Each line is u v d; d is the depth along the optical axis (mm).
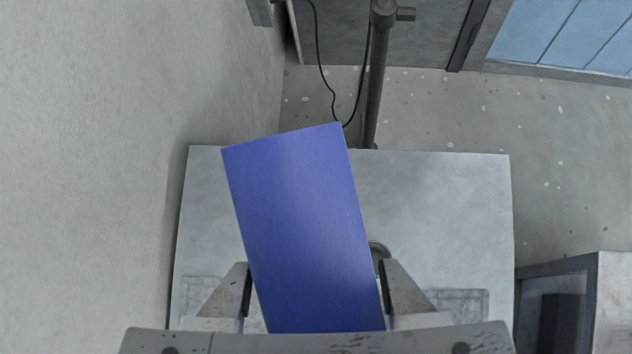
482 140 1304
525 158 1273
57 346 297
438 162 500
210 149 531
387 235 481
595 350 551
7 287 245
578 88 1325
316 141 172
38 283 282
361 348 129
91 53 350
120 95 412
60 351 300
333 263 172
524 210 1225
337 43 1293
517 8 1017
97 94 368
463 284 456
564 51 1171
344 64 1416
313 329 171
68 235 328
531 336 918
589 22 1000
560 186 1233
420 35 1209
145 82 466
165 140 532
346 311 173
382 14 591
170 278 553
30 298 270
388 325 447
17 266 258
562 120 1296
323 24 1198
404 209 487
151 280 494
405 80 1388
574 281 943
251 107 999
